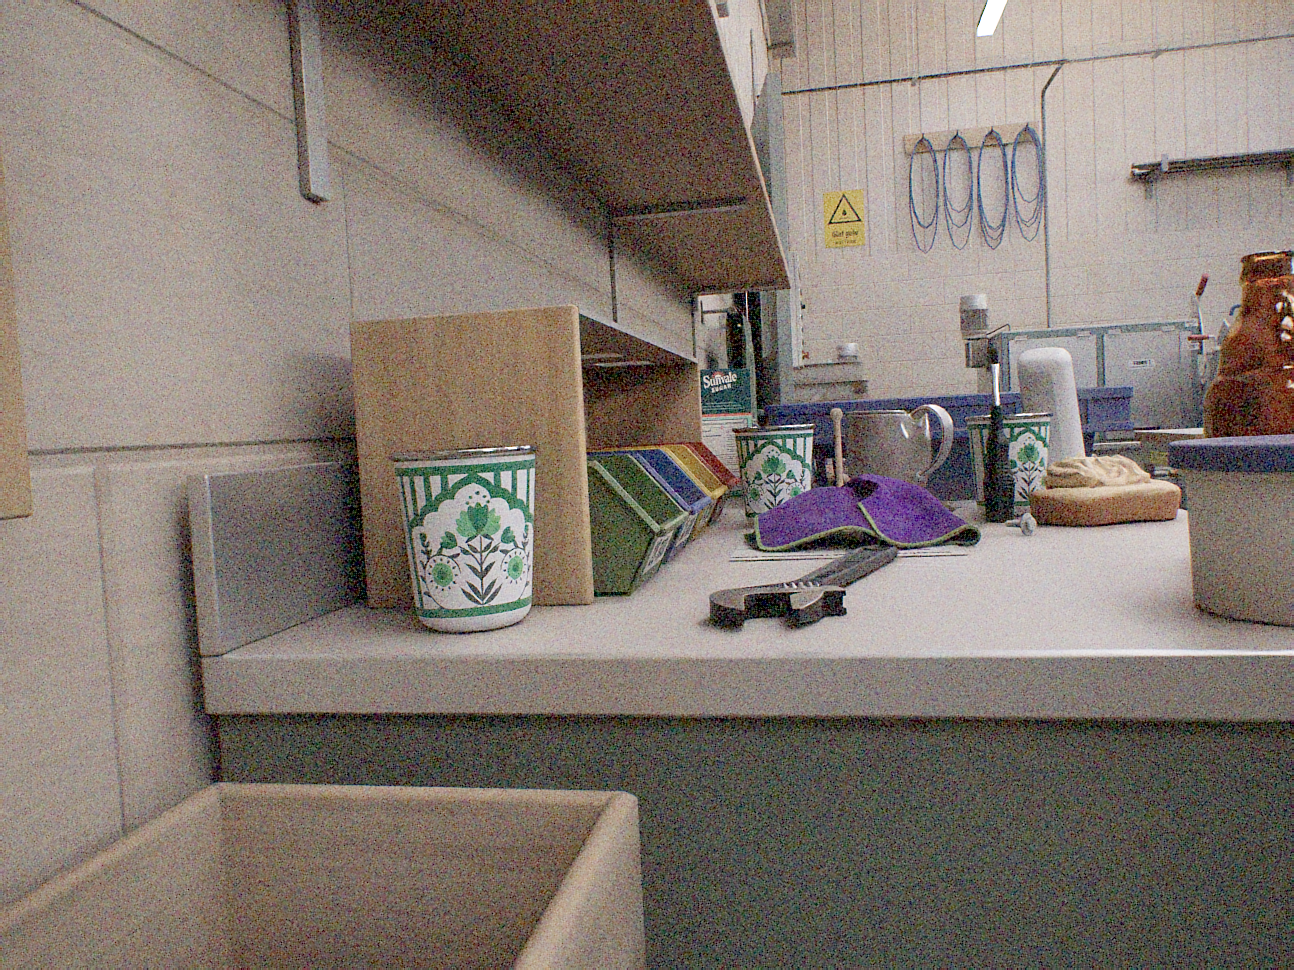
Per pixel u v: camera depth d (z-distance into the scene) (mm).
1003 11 6962
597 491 580
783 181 2966
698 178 1316
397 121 753
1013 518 858
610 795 398
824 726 428
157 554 466
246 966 432
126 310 452
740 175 1312
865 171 7220
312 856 422
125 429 448
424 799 412
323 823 420
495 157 979
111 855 367
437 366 566
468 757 462
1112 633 424
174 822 400
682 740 441
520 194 1055
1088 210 6945
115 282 446
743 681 424
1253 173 6722
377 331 572
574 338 550
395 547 579
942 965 425
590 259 1362
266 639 508
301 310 604
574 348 550
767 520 778
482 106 947
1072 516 799
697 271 2114
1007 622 457
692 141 1143
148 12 476
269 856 427
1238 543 431
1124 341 4970
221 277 525
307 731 477
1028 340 5058
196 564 472
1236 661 385
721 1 3091
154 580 463
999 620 462
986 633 437
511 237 1019
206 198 515
